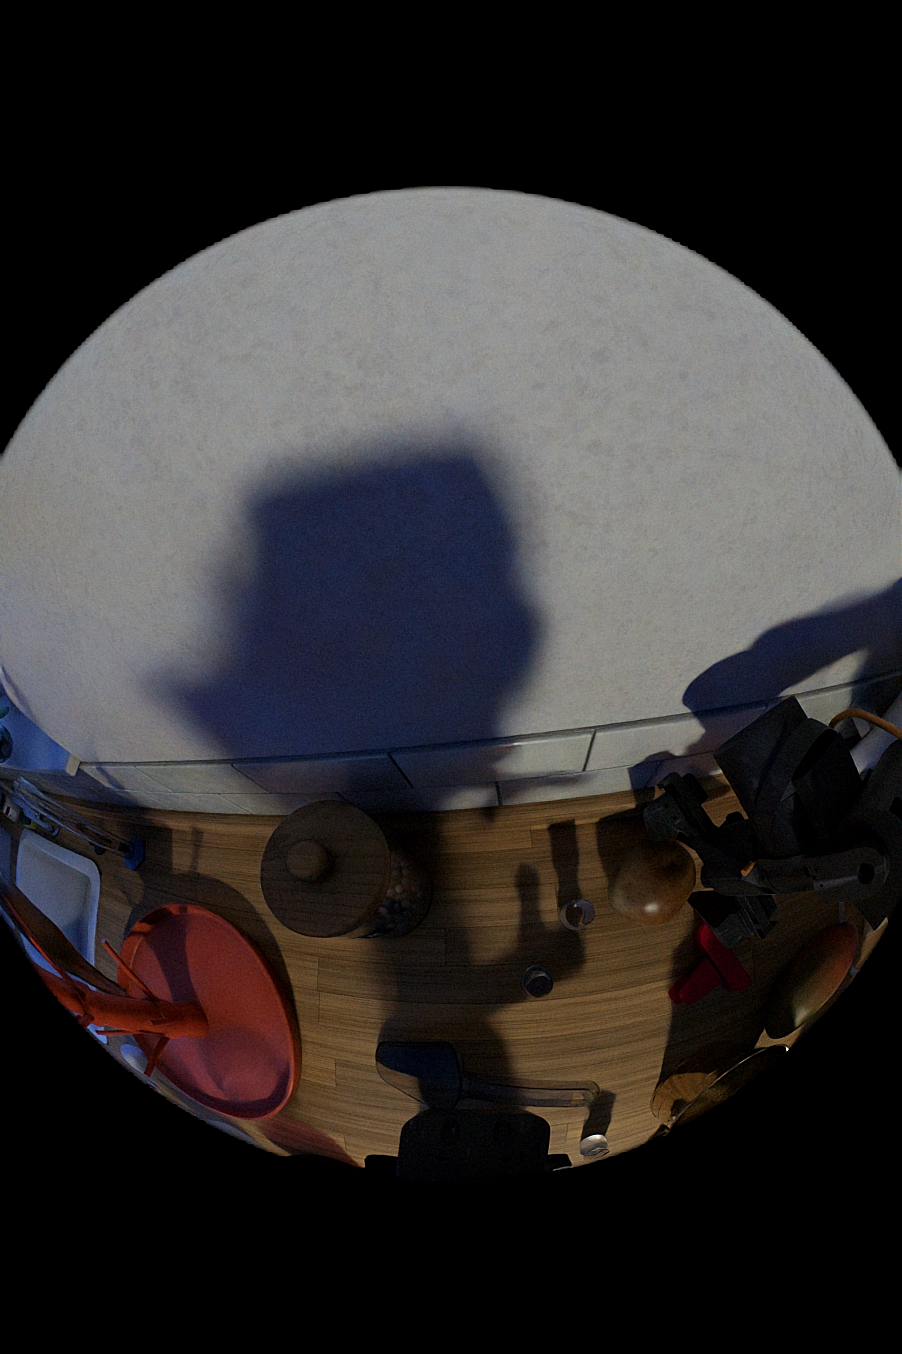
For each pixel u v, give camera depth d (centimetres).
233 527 13.1
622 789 34.6
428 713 24.1
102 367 5.9
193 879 41.8
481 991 30.0
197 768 30.6
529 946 32.1
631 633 18.3
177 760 31.1
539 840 38.8
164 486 11.1
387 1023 28.9
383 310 7.4
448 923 35.0
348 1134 18.6
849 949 13.2
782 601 15.8
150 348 6.4
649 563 14.8
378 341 8.2
